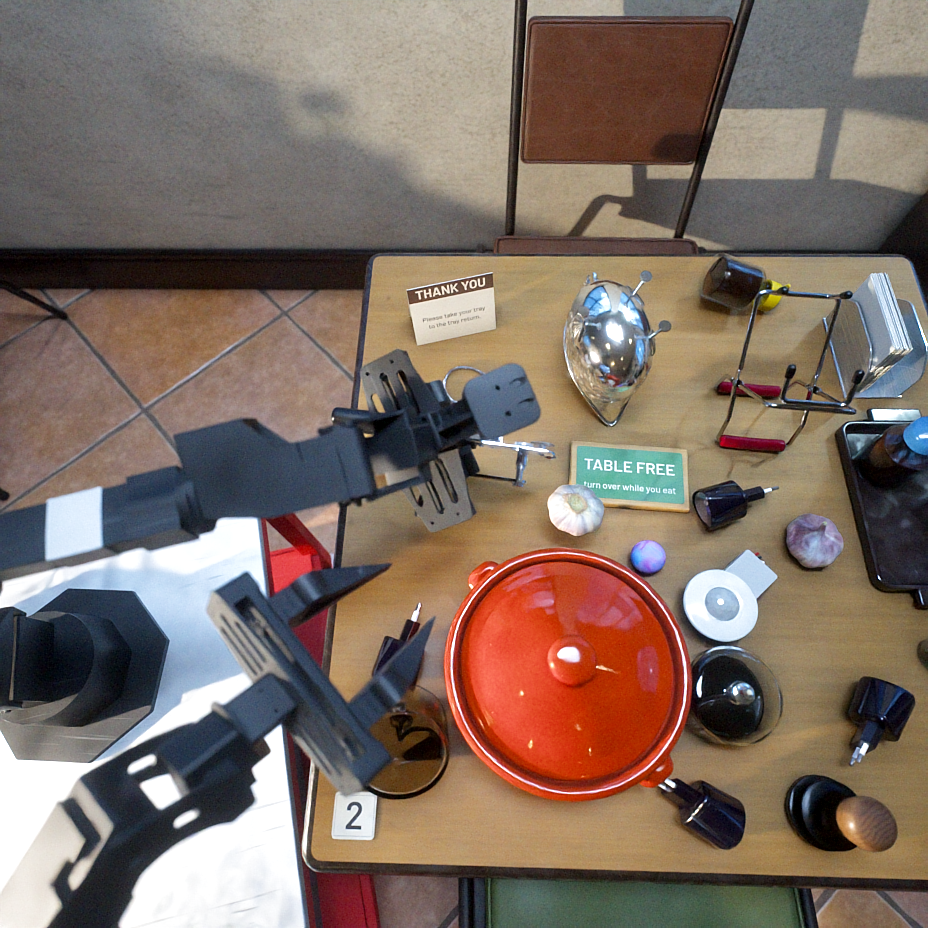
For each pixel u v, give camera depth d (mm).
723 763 595
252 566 813
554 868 563
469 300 758
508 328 801
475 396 436
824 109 1220
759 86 1180
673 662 555
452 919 1146
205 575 809
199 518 384
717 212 1468
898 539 673
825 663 629
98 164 1381
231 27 1102
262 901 665
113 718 733
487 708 532
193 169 1388
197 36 1118
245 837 689
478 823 579
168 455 1539
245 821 695
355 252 1606
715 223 1500
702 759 596
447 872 565
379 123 1271
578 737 513
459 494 494
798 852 564
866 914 1133
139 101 1238
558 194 1430
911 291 811
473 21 1083
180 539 398
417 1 1055
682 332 793
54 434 1570
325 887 984
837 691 618
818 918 1133
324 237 1573
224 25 1099
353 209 1485
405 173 1385
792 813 565
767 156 1323
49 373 1644
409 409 436
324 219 1517
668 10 1059
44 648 680
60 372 1644
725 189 1406
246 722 351
